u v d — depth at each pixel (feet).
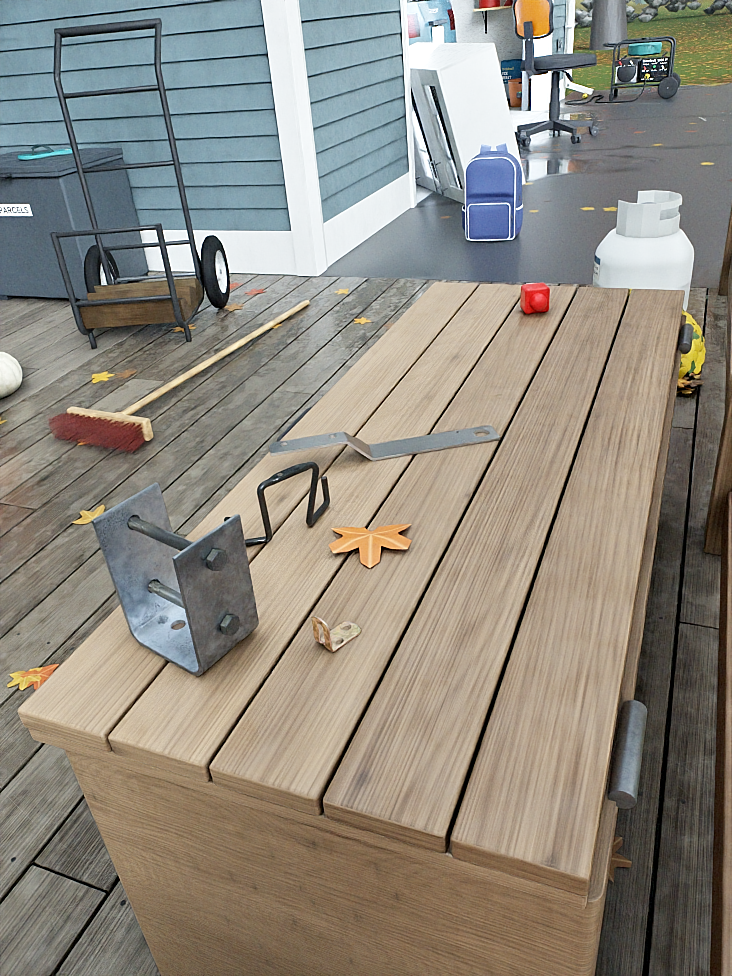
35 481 7.119
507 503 3.040
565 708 2.146
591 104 26.807
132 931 3.468
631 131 21.145
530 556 2.740
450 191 15.706
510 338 4.505
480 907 2.019
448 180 15.547
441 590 2.624
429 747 2.073
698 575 5.201
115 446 7.464
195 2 10.548
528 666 2.292
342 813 1.958
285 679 2.332
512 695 2.202
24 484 7.089
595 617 2.446
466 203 12.680
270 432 7.553
